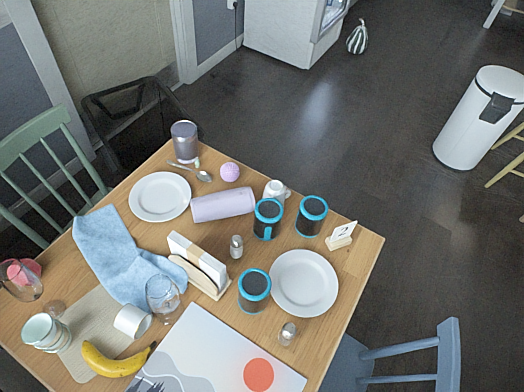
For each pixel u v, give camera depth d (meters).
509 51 3.326
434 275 1.806
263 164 2.198
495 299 1.746
